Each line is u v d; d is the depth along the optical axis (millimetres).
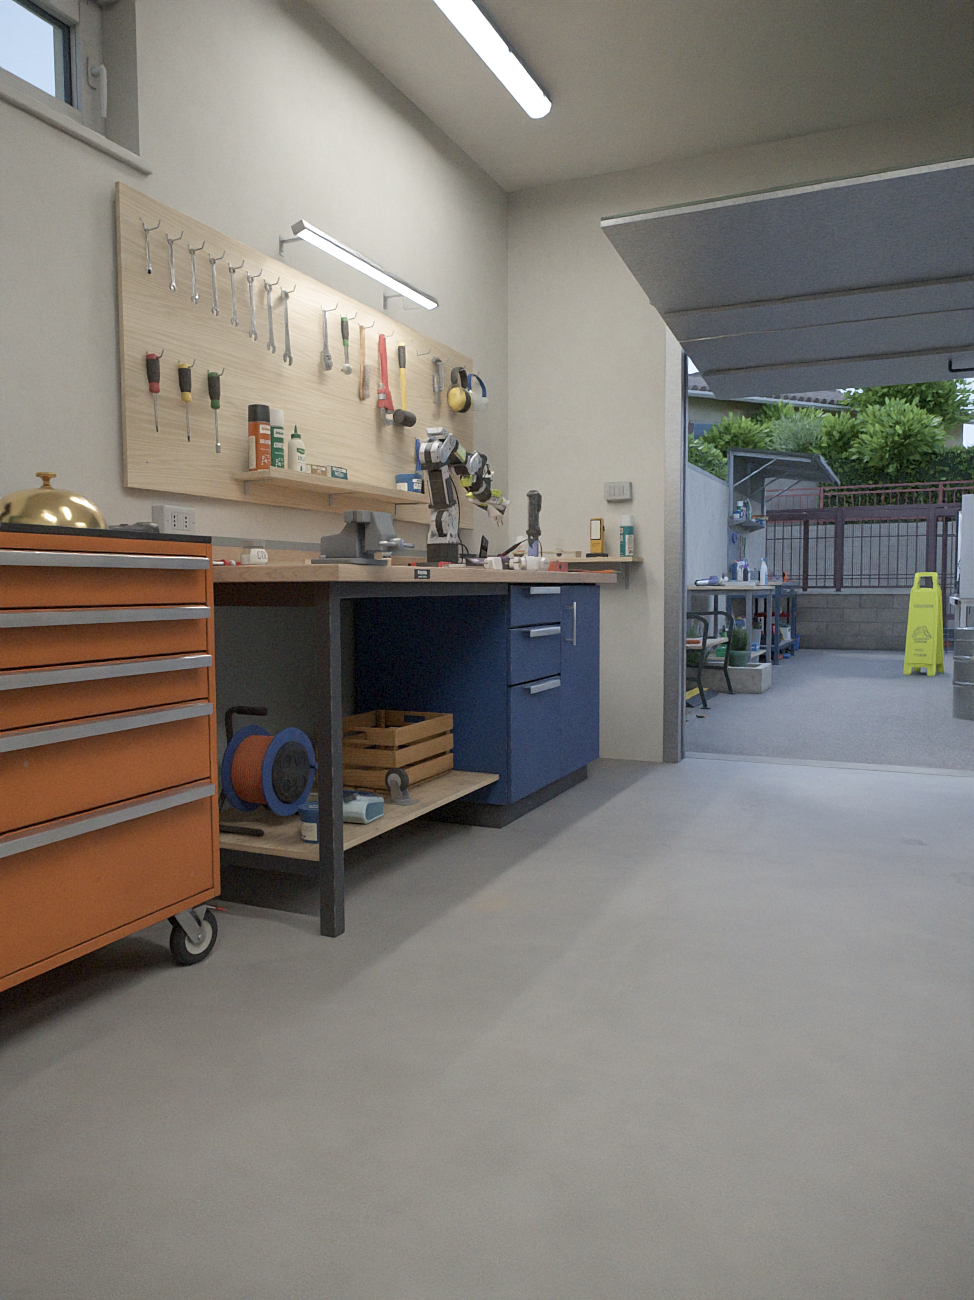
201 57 2745
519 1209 1301
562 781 3923
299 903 2570
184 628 2044
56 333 2309
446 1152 1434
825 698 7148
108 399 2460
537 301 4723
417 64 3586
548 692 3608
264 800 2566
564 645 3760
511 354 4797
